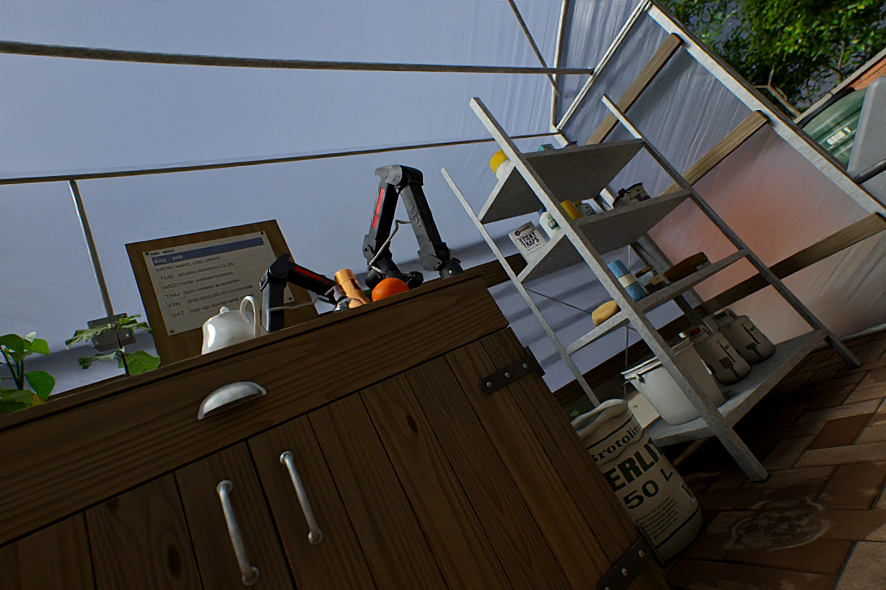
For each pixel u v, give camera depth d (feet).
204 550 1.783
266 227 5.023
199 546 1.785
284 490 1.994
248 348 2.272
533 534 2.293
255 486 1.962
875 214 5.276
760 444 4.448
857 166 4.234
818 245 5.788
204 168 5.216
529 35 7.361
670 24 6.612
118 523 1.740
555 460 2.576
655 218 6.393
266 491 1.967
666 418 4.652
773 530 2.988
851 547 2.514
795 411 4.816
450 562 2.079
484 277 5.894
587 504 2.497
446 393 2.558
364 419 2.302
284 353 2.339
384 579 1.947
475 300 3.024
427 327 2.760
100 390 1.943
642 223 6.244
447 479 2.287
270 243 4.926
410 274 3.704
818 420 4.304
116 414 1.926
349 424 2.260
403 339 2.651
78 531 1.692
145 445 1.902
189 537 1.791
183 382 2.087
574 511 2.445
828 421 4.190
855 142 4.227
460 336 2.814
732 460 4.451
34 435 1.799
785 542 2.804
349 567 1.925
